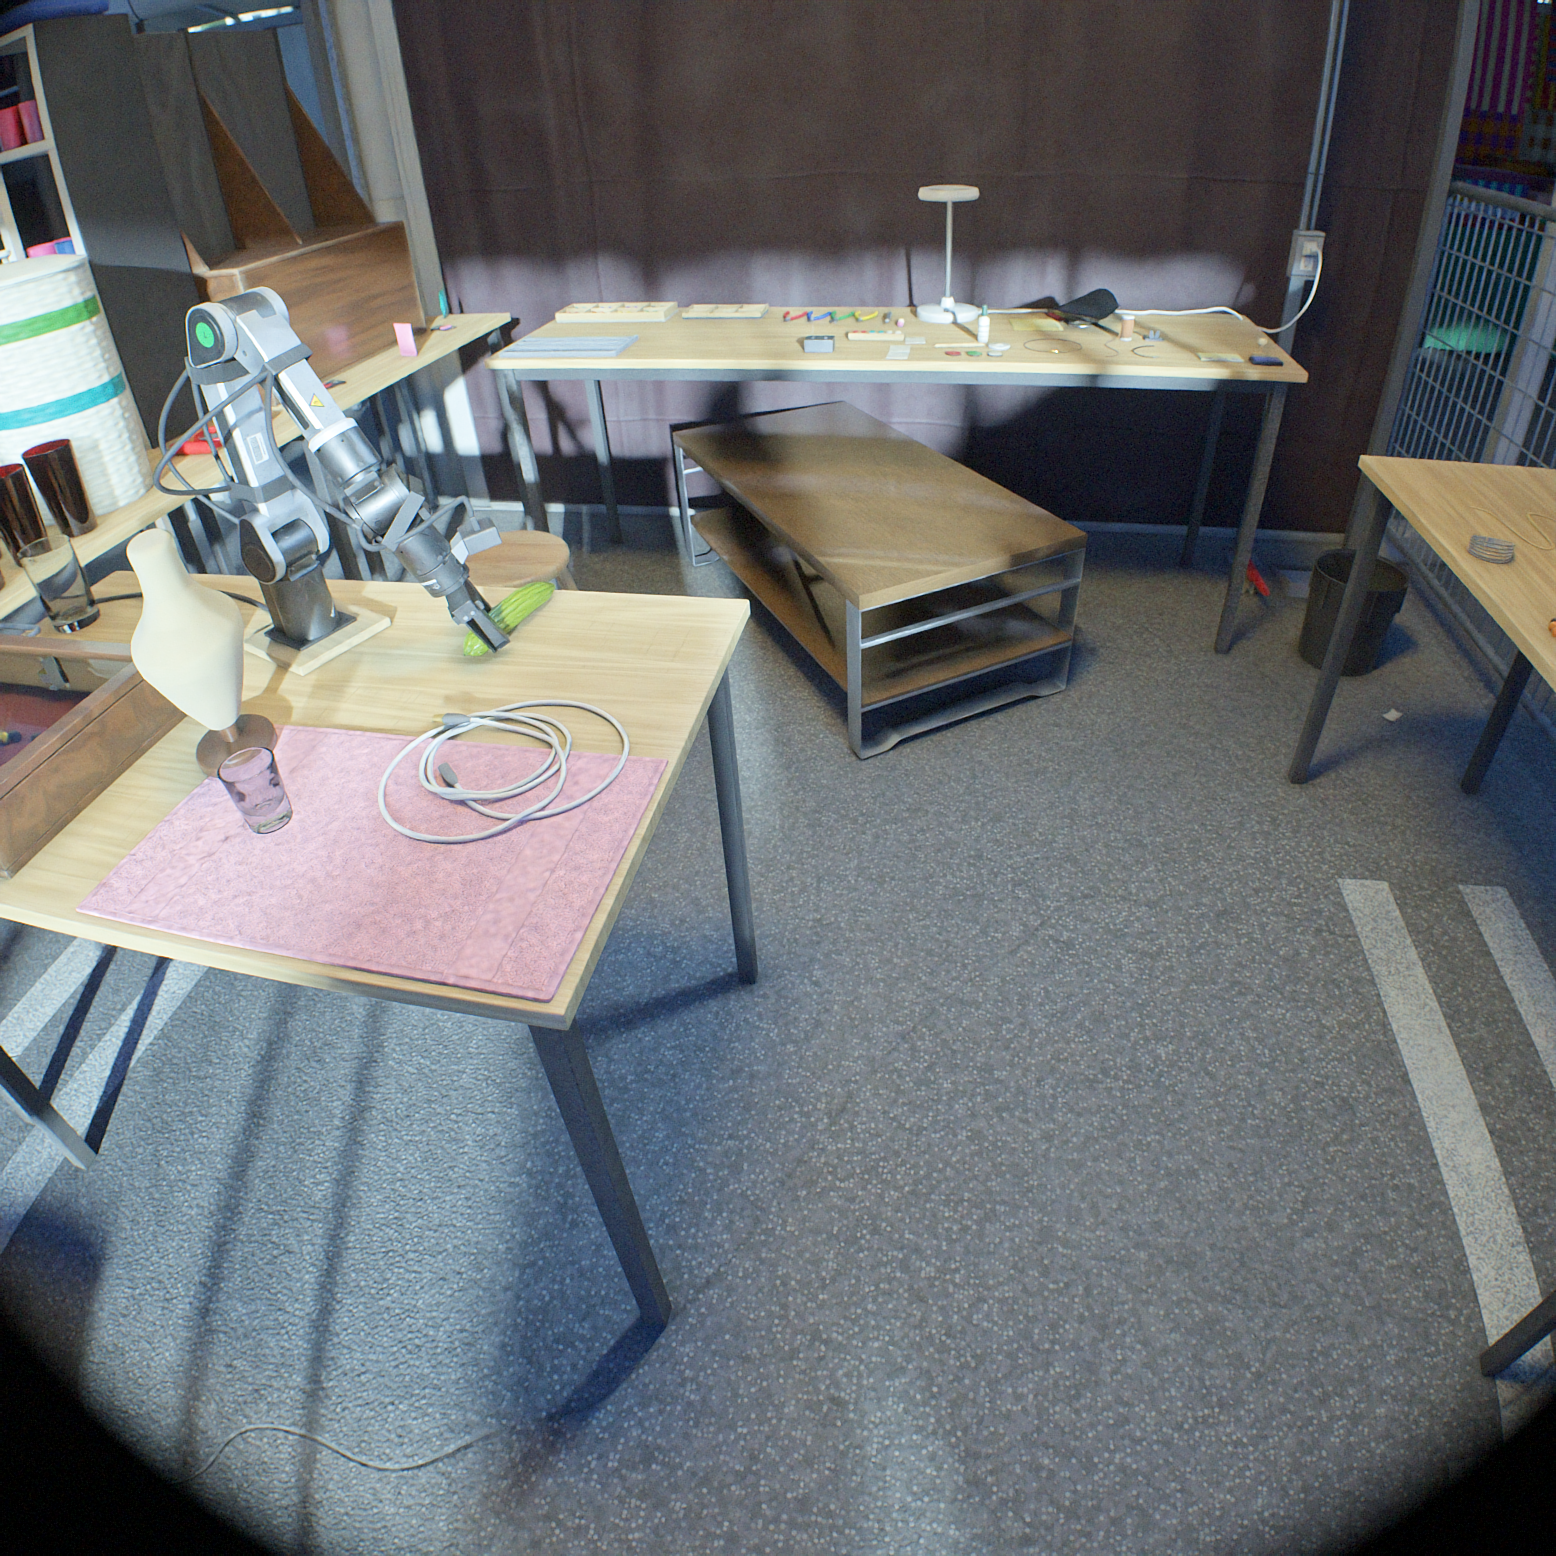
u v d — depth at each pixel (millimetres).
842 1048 1480
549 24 2531
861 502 2274
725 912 1735
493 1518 922
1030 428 2969
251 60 2155
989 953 1633
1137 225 2591
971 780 2035
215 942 748
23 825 822
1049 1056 1452
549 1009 692
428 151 2780
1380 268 2524
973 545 2046
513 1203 1268
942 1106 1386
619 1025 1529
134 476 1575
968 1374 1062
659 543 3143
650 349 2307
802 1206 1261
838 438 2684
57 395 1406
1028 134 2503
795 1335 1112
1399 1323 1057
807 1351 1095
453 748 968
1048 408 2924
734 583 2874
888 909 1728
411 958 730
